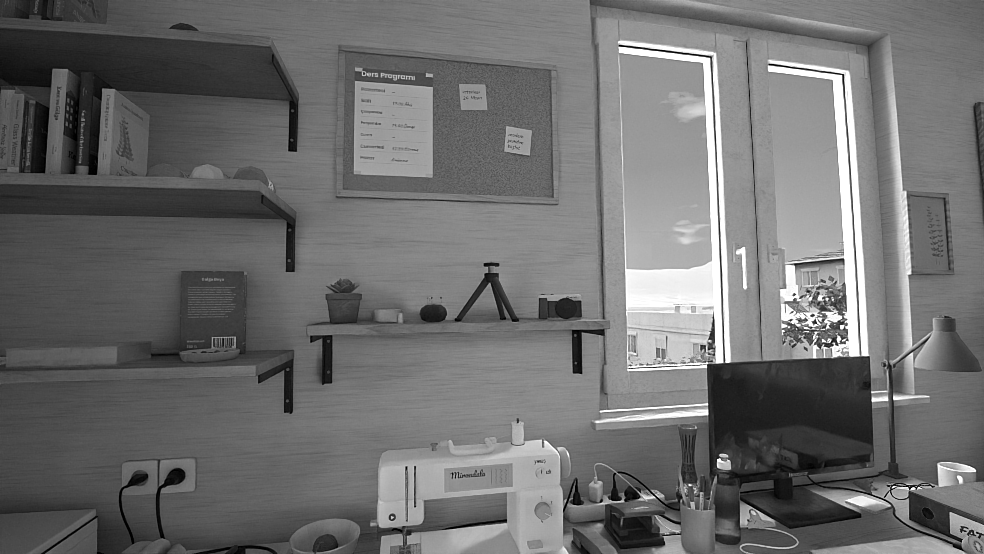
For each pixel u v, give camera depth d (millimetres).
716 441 1137
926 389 1512
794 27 1548
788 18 1498
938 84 1608
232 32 1140
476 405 1206
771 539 1030
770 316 1473
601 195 1387
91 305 1042
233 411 1090
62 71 854
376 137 1184
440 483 836
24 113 841
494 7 1283
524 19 1299
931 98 1596
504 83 1262
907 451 1481
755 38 1551
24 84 1029
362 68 1187
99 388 1035
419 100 1211
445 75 1231
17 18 819
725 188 1468
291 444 1111
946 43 1630
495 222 1246
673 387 1389
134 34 858
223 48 911
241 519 1078
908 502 1192
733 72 1502
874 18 1564
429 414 1181
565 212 1288
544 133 1277
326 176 1165
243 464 1087
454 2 1260
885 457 1461
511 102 1263
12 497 986
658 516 1158
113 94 871
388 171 1184
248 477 1087
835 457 1206
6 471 987
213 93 1106
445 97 1227
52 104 847
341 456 1132
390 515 811
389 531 1097
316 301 1143
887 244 1593
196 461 1063
